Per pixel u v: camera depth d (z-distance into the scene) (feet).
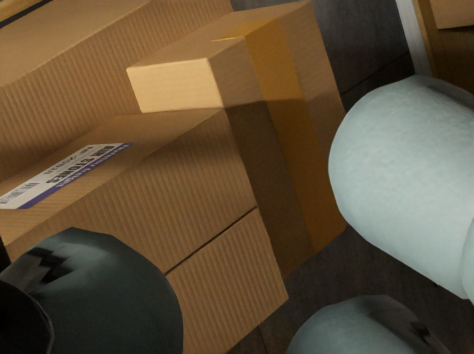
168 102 3.449
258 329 6.007
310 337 0.275
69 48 3.356
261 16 3.590
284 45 3.497
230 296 3.149
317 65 3.619
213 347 3.097
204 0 3.782
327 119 3.655
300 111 3.552
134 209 2.886
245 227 3.196
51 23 3.920
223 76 3.295
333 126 3.678
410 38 6.513
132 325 0.258
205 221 3.077
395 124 0.241
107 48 3.465
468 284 0.229
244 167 3.195
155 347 0.263
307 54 3.582
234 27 3.561
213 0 3.815
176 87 3.390
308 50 3.586
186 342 3.020
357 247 6.660
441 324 7.342
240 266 3.180
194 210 3.046
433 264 0.236
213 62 3.264
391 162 0.238
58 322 0.243
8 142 3.189
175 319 0.274
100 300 0.255
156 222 2.942
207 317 3.080
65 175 2.999
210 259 3.091
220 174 3.122
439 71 6.523
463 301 7.547
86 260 0.267
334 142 0.257
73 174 2.980
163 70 3.394
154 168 2.938
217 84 3.276
